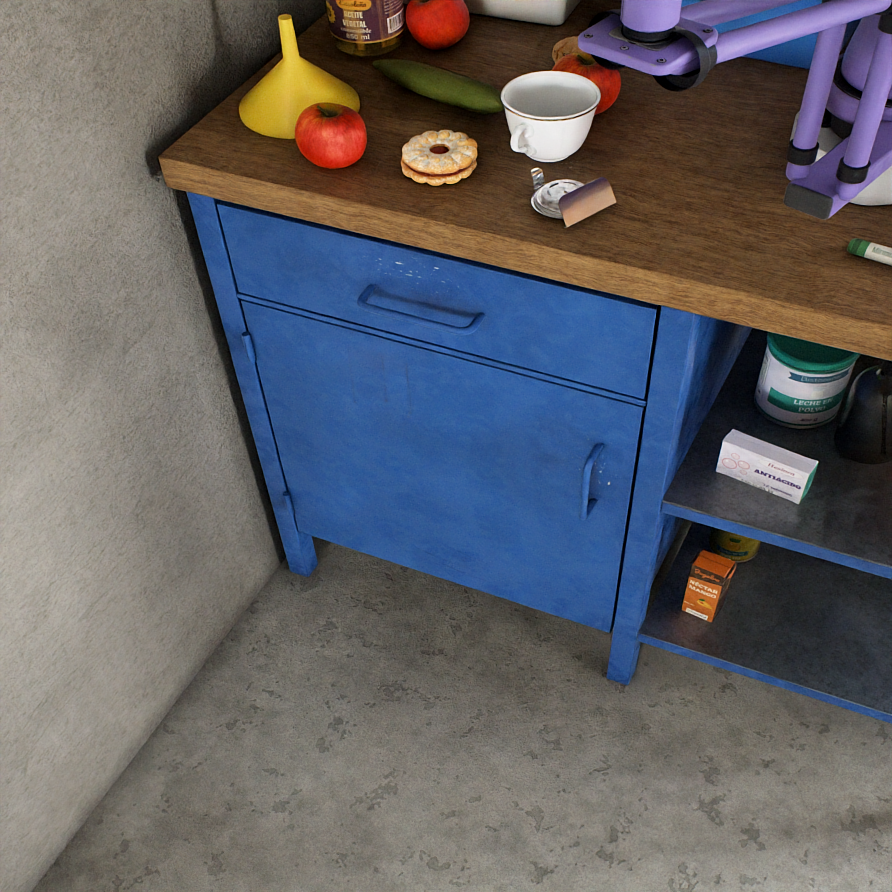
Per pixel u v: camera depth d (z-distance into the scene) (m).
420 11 1.280
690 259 1.062
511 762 1.642
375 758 1.653
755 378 1.476
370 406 1.430
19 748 1.397
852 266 1.048
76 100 1.097
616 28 0.718
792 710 1.680
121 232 1.226
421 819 1.590
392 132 1.217
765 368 1.388
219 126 1.236
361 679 1.739
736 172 1.148
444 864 1.547
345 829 1.585
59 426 1.248
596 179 1.095
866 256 1.048
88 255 1.192
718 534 1.625
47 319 1.170
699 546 1.689
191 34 1.214
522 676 1.733
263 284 1.334
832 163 1.006
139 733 1.657
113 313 1.263
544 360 1.240
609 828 1.572
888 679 1.533
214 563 1.679
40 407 1.209
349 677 1.742
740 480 1.363
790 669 1.548
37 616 1.335
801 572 1.652
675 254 1.068
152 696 1.653
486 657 1.757
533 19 1.349
